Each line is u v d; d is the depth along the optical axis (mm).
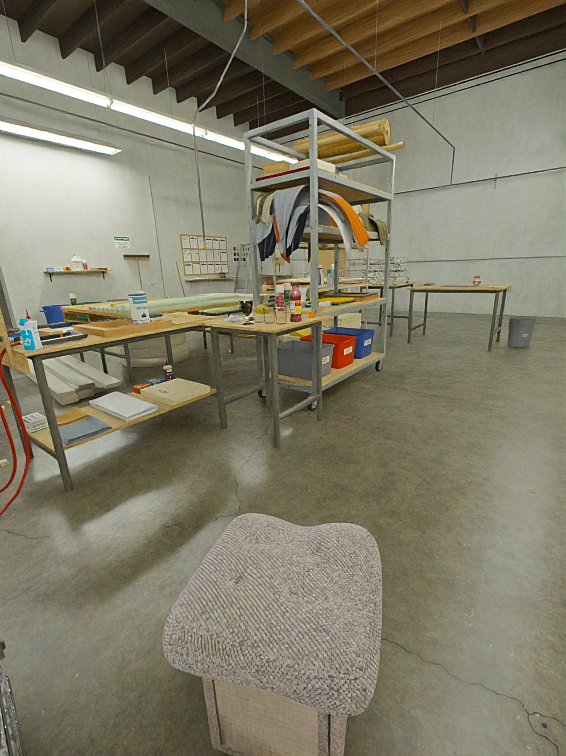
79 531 1627
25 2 5326
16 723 925
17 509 1797
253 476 2010
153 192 7972
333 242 3766
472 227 7546
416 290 4956
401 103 7769
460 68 6953
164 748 876
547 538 1491
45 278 6571
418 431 2478
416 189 8019
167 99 7898
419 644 1094
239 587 768
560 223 6669
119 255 7586
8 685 1012
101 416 2321
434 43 6376
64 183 6579
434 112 7440
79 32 5769
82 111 6630
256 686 680
